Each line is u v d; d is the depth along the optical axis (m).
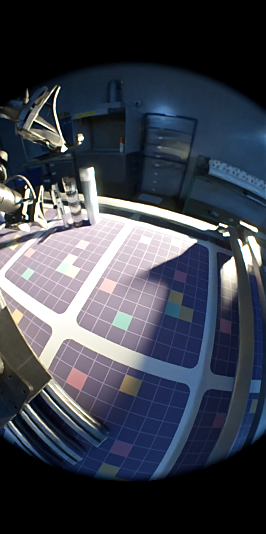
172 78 0.711
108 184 1.938
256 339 0.238
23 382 0.144
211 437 0.121
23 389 0.137
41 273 0.328
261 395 0.130
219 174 1.307
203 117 1.087
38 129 0.129
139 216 0.499
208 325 0.266
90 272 0.338
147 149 1.794
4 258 0.355
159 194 2.392
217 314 0.281
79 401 0.171
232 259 0.392
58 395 0.153
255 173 1.349
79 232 0.431
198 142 1.423
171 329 0.262
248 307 0.242
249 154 1.190
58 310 0.273
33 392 0.144
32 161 1.916
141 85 0.917
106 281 0.324
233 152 1.299
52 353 0.218
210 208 1.962
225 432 0.105
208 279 0.340
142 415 0.163
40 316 0.260
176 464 0.091
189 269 0.357
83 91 1.071
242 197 1.748
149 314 0.281
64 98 1.174
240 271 0.310
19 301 0.275
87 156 1.633
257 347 0.225
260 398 0.127
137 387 0.195
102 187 2.013
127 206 0.518
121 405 0.174
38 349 0.219
